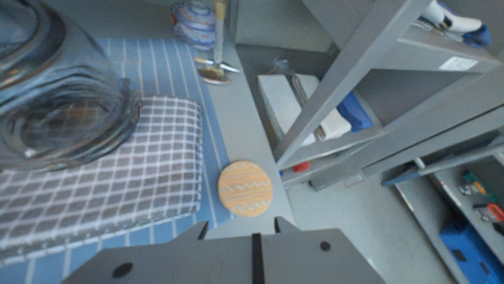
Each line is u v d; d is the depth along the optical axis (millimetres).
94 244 168
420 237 1373
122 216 134
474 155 461
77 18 310
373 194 1443
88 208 130
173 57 340
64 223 121
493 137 1225
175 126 190
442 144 505
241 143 290
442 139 503
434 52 175
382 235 1258
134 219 137
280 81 504
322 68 719
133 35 336
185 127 195
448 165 515
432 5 163
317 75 672
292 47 725
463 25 225
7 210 117
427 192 1485
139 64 291
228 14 498
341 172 906
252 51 600
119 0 376
